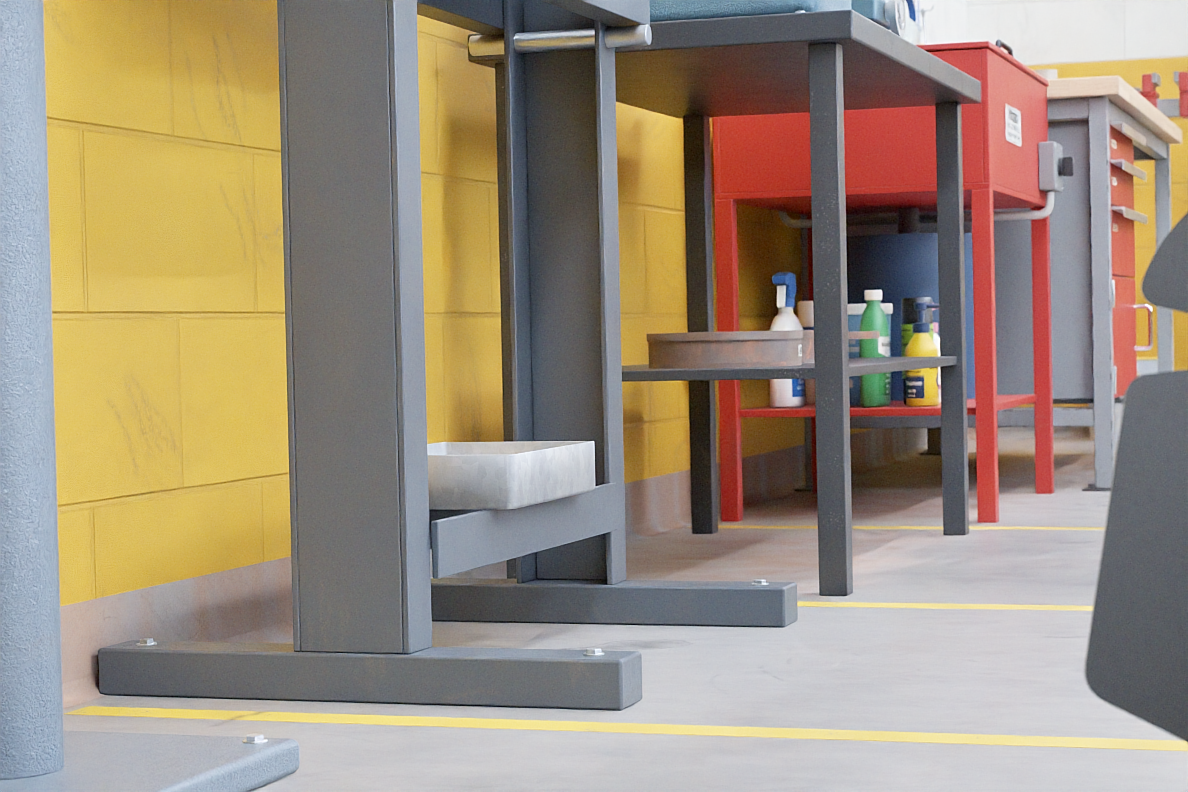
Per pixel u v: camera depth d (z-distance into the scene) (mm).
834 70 3299
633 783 1976
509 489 2616
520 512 2713
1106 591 1304
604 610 3053
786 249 5472
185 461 2749
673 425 4601
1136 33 7651
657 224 4518
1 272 1883
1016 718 2258
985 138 4468
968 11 7818
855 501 5115
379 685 2435
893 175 4525
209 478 2804
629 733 2222
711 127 4885
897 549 3994
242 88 2898
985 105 4466
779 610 2981
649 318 4462
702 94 3987
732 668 2634
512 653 2420
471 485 2629
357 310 2435
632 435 4354
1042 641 2800
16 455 1890
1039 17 7746
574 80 3107
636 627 3019
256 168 2930
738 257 5072
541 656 2393
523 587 3087
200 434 2784
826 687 2479
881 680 2520
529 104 3127
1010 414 5337
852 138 4547
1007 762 2033
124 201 2625
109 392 2589
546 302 3128
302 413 2458
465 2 2957
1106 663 1298
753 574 3639
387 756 2129
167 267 2715
